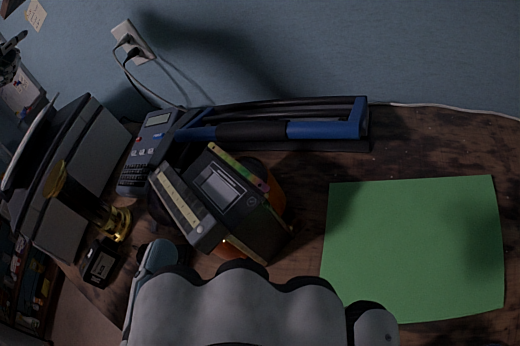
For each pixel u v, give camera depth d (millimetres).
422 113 349
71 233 468
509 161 246
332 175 357
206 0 333
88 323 1284
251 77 463
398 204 288
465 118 312
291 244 327
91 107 497
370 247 276
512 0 135
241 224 254
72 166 469
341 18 306
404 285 237
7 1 108
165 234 413
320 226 325
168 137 447
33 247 1606
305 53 382
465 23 218
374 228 286
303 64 403
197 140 394
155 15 374
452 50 266
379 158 342
